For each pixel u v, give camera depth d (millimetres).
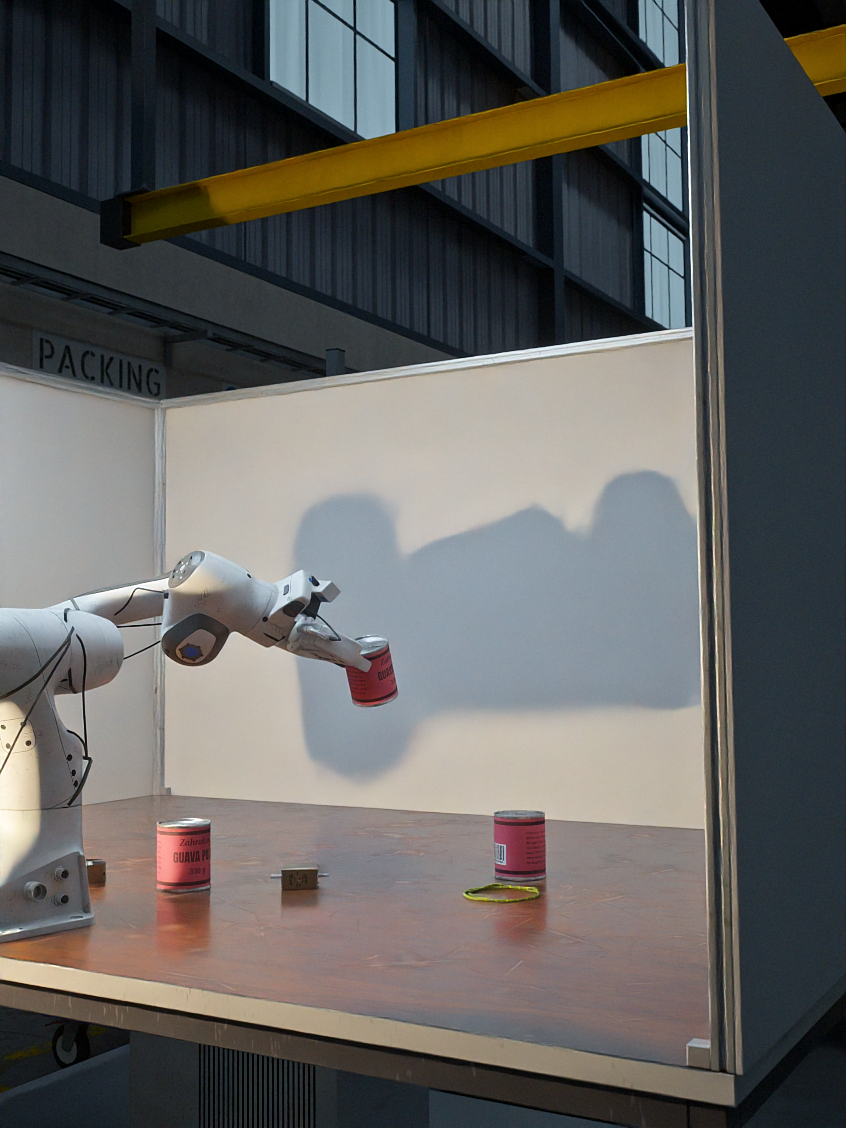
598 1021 1155
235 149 7571
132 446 2987
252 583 1911
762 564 1114
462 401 2656
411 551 2698
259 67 7669
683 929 1525
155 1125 2173
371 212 8877
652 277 13823
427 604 2672
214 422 2987
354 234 8648
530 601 2553
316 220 8228
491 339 10355
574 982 1290
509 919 1591
